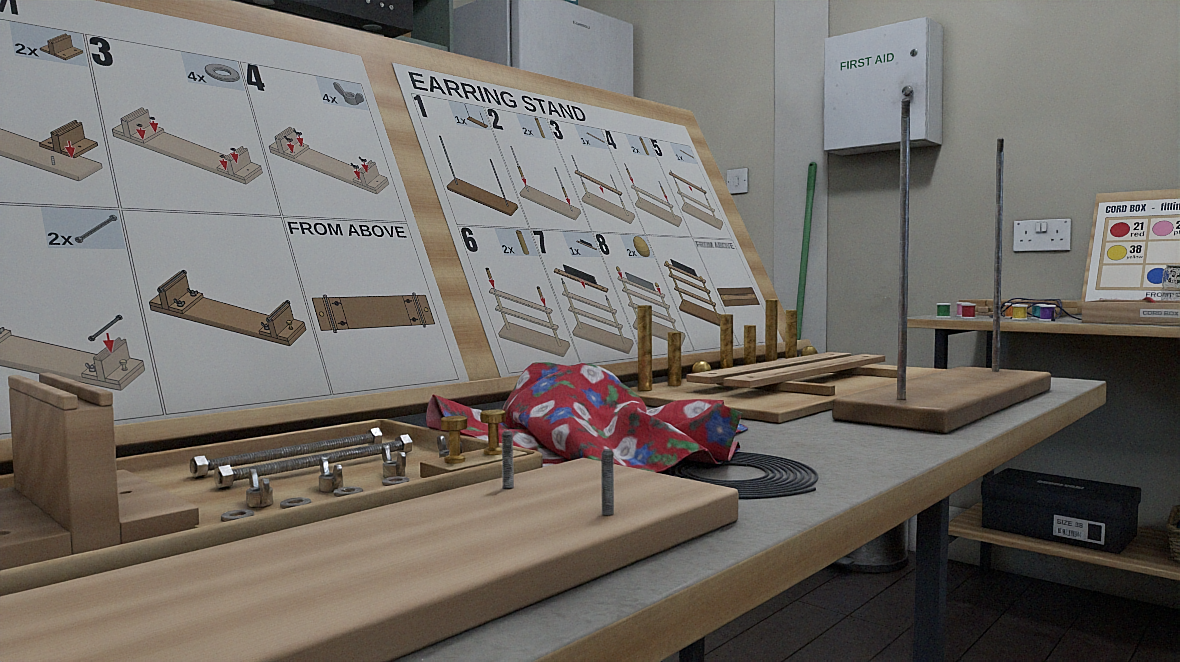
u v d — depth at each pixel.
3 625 0.200
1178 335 1.513
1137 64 2.034
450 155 0.684
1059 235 2.174
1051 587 2.181
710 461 0.417
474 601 0.230
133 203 0.477
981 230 2.322
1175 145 1.988
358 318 0.548
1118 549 1.821
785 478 0.397
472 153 0.704
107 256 0.452
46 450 0.294
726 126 2.899
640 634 0.247
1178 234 1.908
